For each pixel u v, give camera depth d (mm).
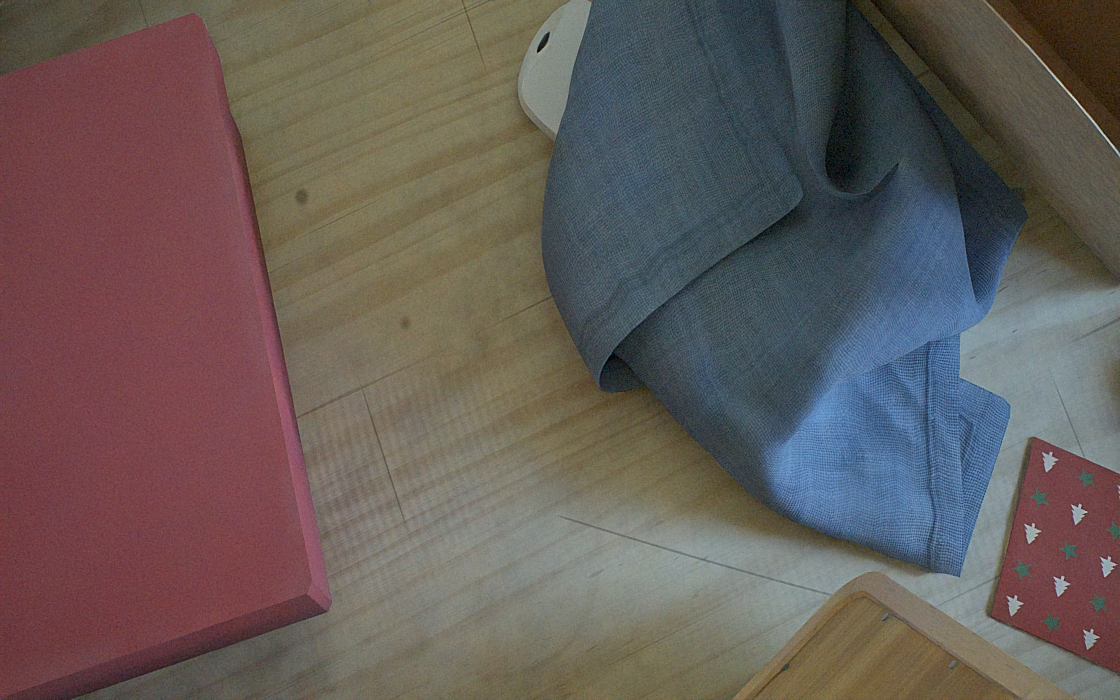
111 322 582
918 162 636
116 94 589
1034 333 676
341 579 666
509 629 664
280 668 663
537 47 677
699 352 648
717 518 669
